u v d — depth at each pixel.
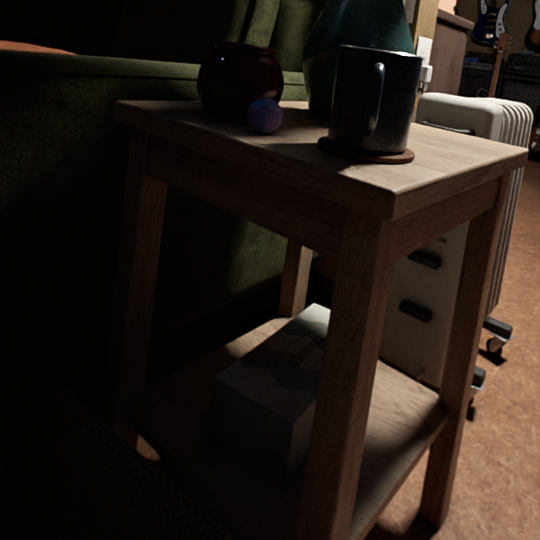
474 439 0.839
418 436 0.603
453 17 1.377
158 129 0.497
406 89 0.423
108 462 0.425
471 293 0.640
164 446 0.535
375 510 0.496
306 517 0.396
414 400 0.667
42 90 0.522
